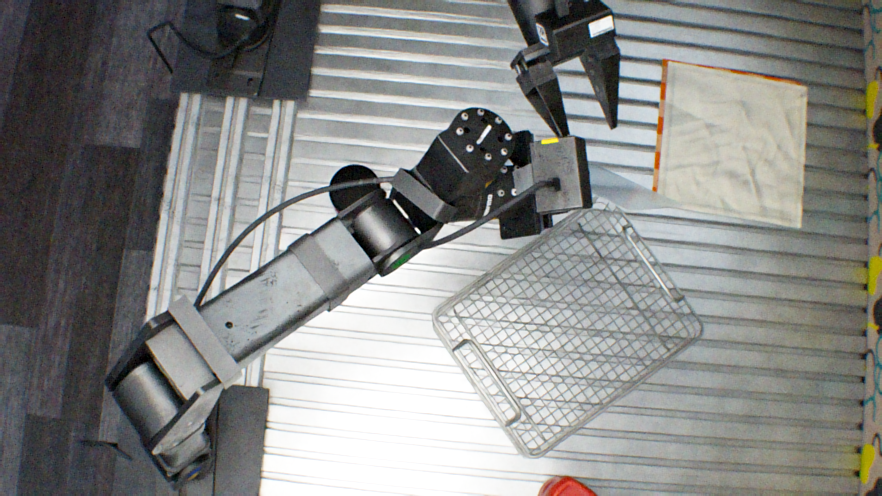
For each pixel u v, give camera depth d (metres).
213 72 1.327
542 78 1.035
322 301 0.879
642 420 1.287
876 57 1.341
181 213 1.306
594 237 1.346
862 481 1.261
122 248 2.183
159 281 1.289
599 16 0.965
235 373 0.823
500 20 1.393
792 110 1.368
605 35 0.979
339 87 1.372
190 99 1.341
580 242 1.322
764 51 1.387
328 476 1.272
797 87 1.375
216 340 0.828
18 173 2.216
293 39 1.347
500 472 1.286
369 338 1.318
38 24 2.288
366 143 1.369
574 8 0.982
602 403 1.282
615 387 1.297
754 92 1.373
